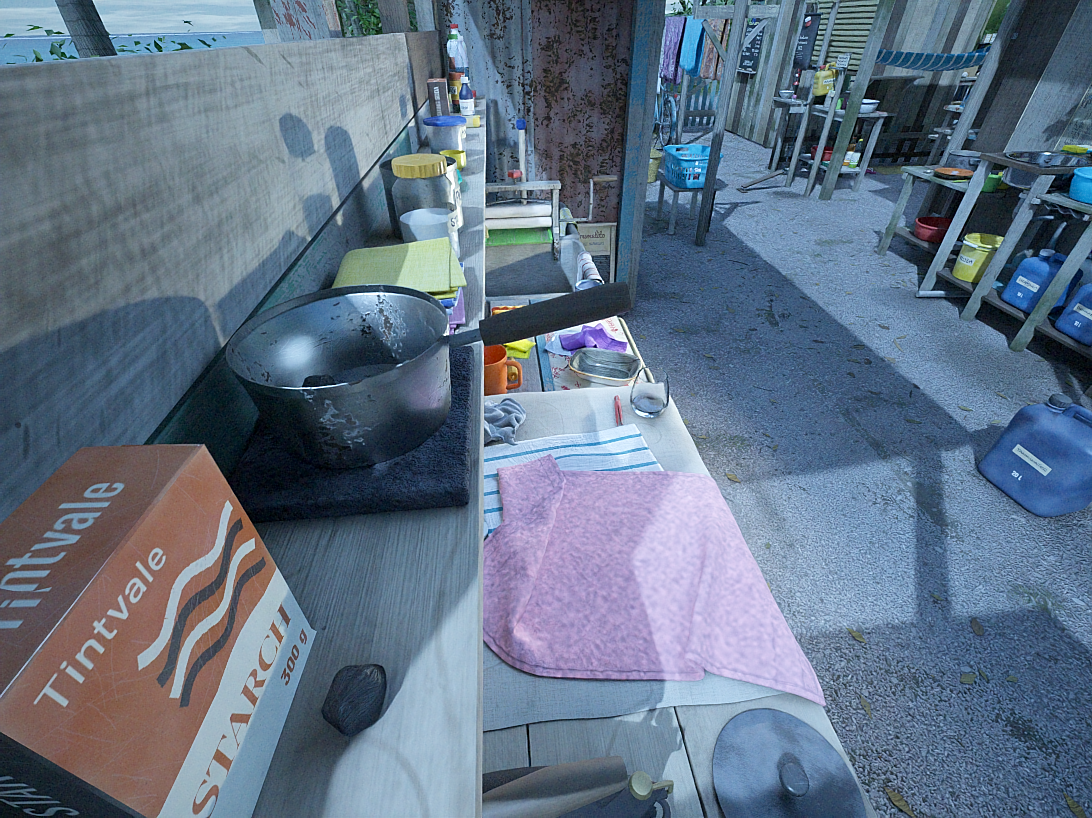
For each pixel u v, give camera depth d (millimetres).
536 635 725
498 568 811
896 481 2087
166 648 172
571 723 648
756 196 5517
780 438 2316
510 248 2294
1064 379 2657
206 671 192
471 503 358
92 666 143
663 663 692
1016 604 1643
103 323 270
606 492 943
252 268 434
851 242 4336
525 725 647
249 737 218
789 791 557
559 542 854
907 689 1442
